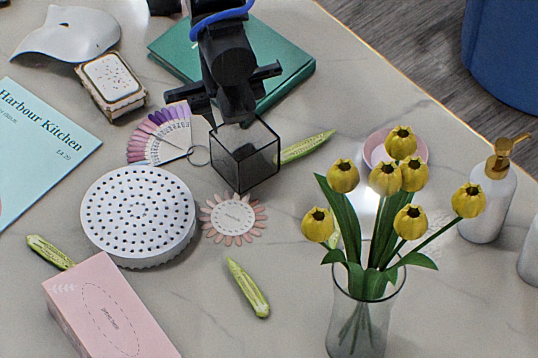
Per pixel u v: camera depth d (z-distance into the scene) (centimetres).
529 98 282.0
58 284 160.8
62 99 187.6
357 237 146.6
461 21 304.3
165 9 196.0
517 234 173.8
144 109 186.6
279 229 174.3
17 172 179.2
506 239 173.3
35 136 182.9
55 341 164.1
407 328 165.3
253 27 192.8
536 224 160.4
